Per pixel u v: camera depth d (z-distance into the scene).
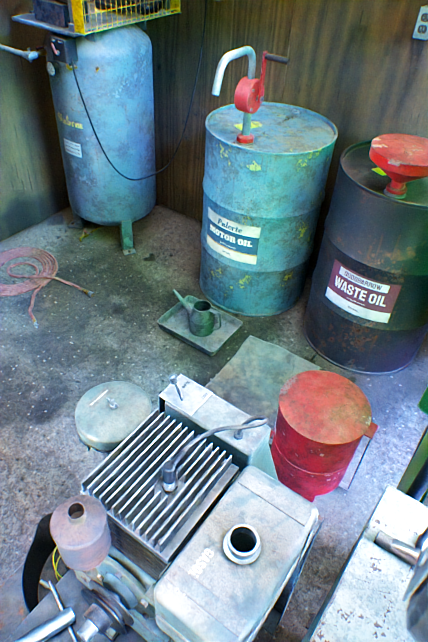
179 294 2.432
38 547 1.310
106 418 0.853
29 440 1.975
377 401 2.207
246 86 1.894
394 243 1.856
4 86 2.551
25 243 2.962
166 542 0.695
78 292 2.655
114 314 2.542
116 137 2.496
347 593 0.766
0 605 1.270
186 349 2.385
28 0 2.463
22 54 2.296
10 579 1.317
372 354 2.231
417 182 1.893
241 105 1.932
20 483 1.840
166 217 3.254
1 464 1.892
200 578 0.649
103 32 2.251
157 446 0.814
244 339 2.454
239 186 2.128
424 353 2.443
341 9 2.088
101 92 2.339
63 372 2.242
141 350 2.365
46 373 2.233
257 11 2.297
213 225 2.356
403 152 1.670
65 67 2.289
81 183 2.677
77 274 2.768
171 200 3.280
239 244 2.311
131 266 2.846
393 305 2.035
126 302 2.615
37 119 2.793
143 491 0.746
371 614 0.746
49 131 2.892
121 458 0.781
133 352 2.353
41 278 2.709
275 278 2.429
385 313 2.068
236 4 2.336
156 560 0.714
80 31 2.050
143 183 2.754
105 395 0.890
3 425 2.021
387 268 1.926
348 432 1.595
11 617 1.252
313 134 2.186
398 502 0.881
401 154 1.661
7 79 2.548
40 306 2.559
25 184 2.913
